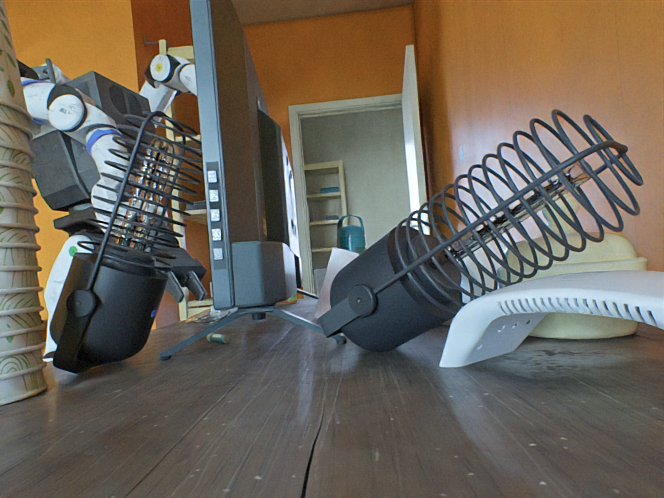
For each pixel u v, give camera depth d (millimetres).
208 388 315
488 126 1433
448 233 2455
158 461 194
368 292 341
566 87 855
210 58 432
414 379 293
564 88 863
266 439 208
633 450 170
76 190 1148
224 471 178
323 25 3319
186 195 2420
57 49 2007
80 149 1136
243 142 472
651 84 605
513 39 1135
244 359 415
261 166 569
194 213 2051
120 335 416
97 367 443
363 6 3245
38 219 1989
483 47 1424
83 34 2001
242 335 590
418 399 249
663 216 600
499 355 344
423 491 150
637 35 629
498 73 1282
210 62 432
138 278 416
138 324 428
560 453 171
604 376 269
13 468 204
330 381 305
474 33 1526
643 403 219
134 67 1982
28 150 360
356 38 3299
